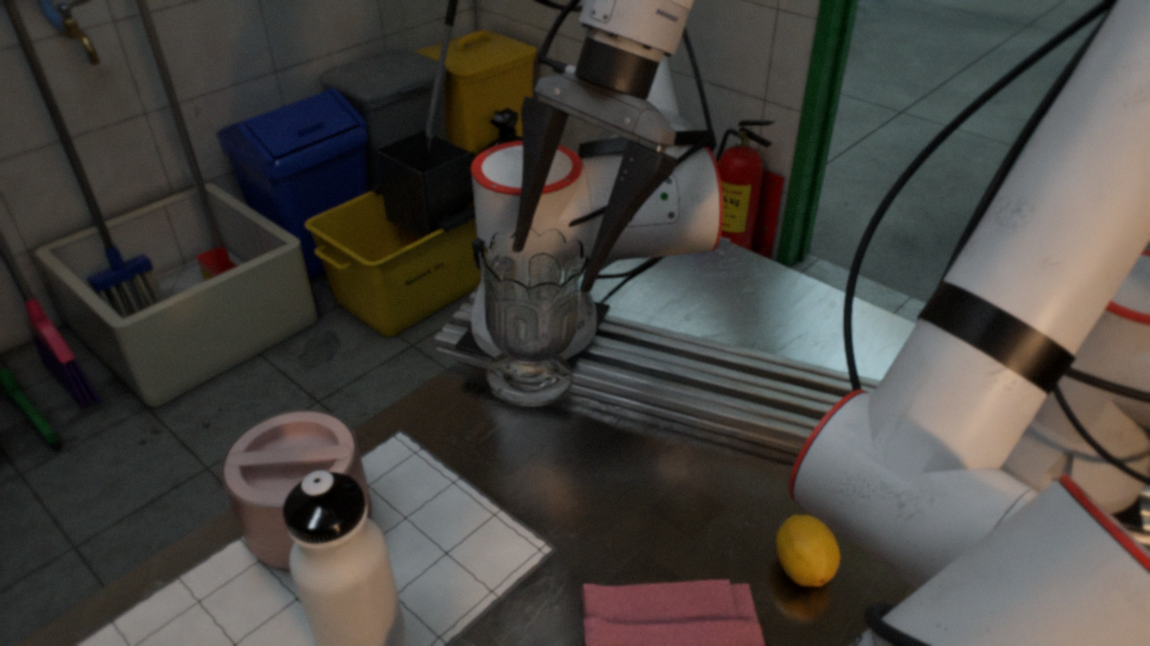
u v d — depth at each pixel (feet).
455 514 2.732
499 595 2.496
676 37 2.101
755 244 8.494
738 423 2.950
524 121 2.344
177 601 2.485
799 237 8.309
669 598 2.459
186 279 8.062
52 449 6.553
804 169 7.720
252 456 2.504
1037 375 1.419
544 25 9.156
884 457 1.480
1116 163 1.371
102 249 7.577
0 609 5.446
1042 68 12.526
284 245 7.260
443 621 2.429
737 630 2.355
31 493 6.206
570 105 2.218
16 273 6.425
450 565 2.579
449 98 9.014
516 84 9.209
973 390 1.427
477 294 3.224
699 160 2.940
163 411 6.879
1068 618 0.995
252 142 7.391
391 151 7.655
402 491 2.810
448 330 3.334
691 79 8.138
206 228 8.250
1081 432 2.316
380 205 8.018
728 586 2.489
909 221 9.144
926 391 1.462
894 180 9.863
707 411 2.973
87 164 7.335
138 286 7.168
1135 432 2.432
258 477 2.531
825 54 7.061
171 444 6.589
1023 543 1.065
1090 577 0.991
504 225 2.838
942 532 1.397
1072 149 1.408
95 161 7.374
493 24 9.709
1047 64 12.651
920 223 9.110
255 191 7.893
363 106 8.068
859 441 1.514
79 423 6.775
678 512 2.738
